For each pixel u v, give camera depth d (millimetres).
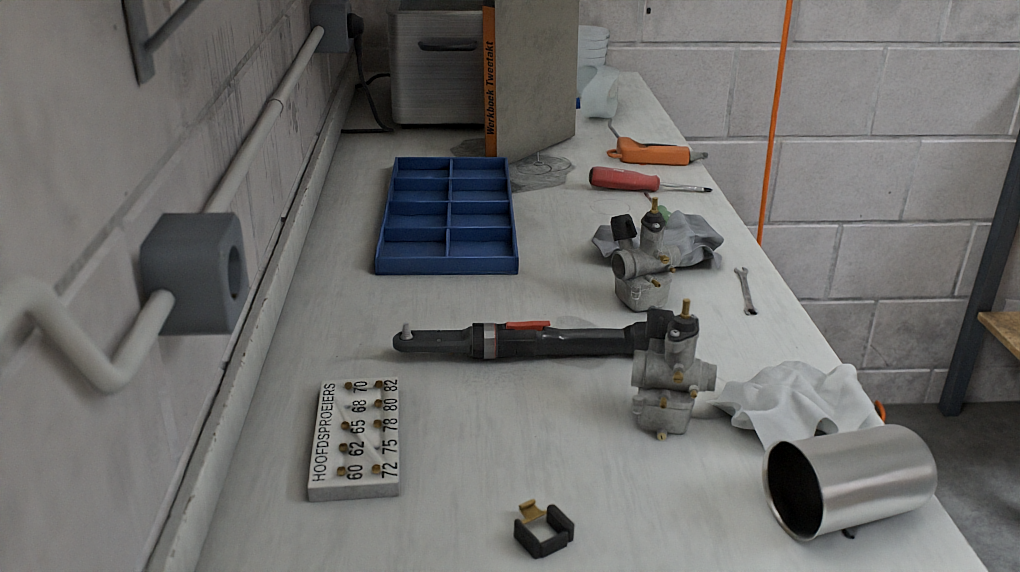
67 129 481
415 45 1449
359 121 1566
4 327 371
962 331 2231
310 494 708
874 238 2129
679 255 988
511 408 827
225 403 744
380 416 787
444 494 722
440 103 1497
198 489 656
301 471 745
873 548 676
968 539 1932
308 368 880
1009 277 2203
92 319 511
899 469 668
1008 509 2017
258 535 679
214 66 778
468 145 1458
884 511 670
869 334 2265
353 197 1264
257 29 951
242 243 652
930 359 2307
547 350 886
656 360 783
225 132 811
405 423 804
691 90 1931
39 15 451
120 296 554
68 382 479
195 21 723
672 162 1389
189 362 692
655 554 668
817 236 2117
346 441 755
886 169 2046
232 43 842
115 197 548
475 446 777
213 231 609
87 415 503
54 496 460
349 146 1451
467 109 1505
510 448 775
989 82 1962
